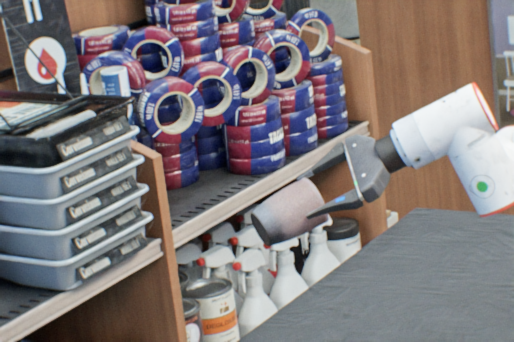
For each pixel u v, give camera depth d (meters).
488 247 3.126
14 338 2.517
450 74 4.612
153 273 2.873
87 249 2.627
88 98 2.770
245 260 3.153
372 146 2.309
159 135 2.928
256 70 3.194
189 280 3.284
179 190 3.118
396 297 2.923
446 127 2.244
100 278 2.701
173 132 2.939
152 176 2.799
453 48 4.579
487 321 2.761
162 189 2.813
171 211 2.989
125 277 2.917
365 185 2.262
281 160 3.180
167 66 3.194
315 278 3.394
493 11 4.460
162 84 2.906
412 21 4.629
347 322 2.833
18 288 2.668
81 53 3.131
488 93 4.560
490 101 4.564
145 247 2.755
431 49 4.622
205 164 3.228
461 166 2.262
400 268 3.069
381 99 4.777
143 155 2.795
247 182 3.116
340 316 2.865
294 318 2.882
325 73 3.327
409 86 4.705
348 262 3.137
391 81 4.736
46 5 3.034
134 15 3.378
